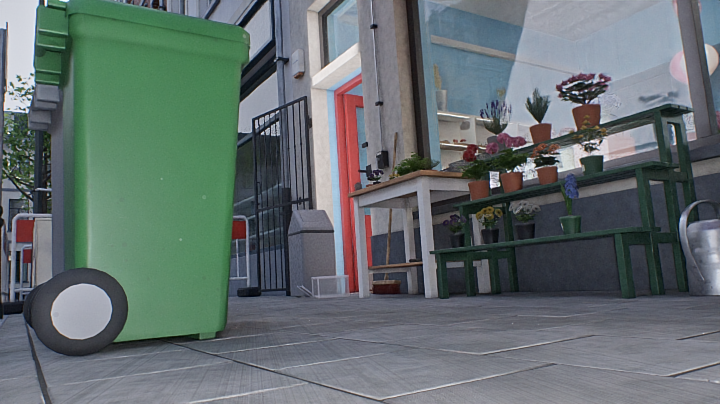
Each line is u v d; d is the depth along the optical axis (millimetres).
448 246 3867
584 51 8576
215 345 1291
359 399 609
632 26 7905
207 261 1436
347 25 6391
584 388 596
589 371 690
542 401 550
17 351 1466
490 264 3198
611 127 2611
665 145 2345
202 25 1480
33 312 1187
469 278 3069
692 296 1962
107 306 1255
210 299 1430
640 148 9241
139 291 1341
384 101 4628
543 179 2679
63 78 1590
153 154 1392
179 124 1435
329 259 5202
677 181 2369
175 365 981
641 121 2534
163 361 1047
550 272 3118
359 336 1301
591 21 8035
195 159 1447
